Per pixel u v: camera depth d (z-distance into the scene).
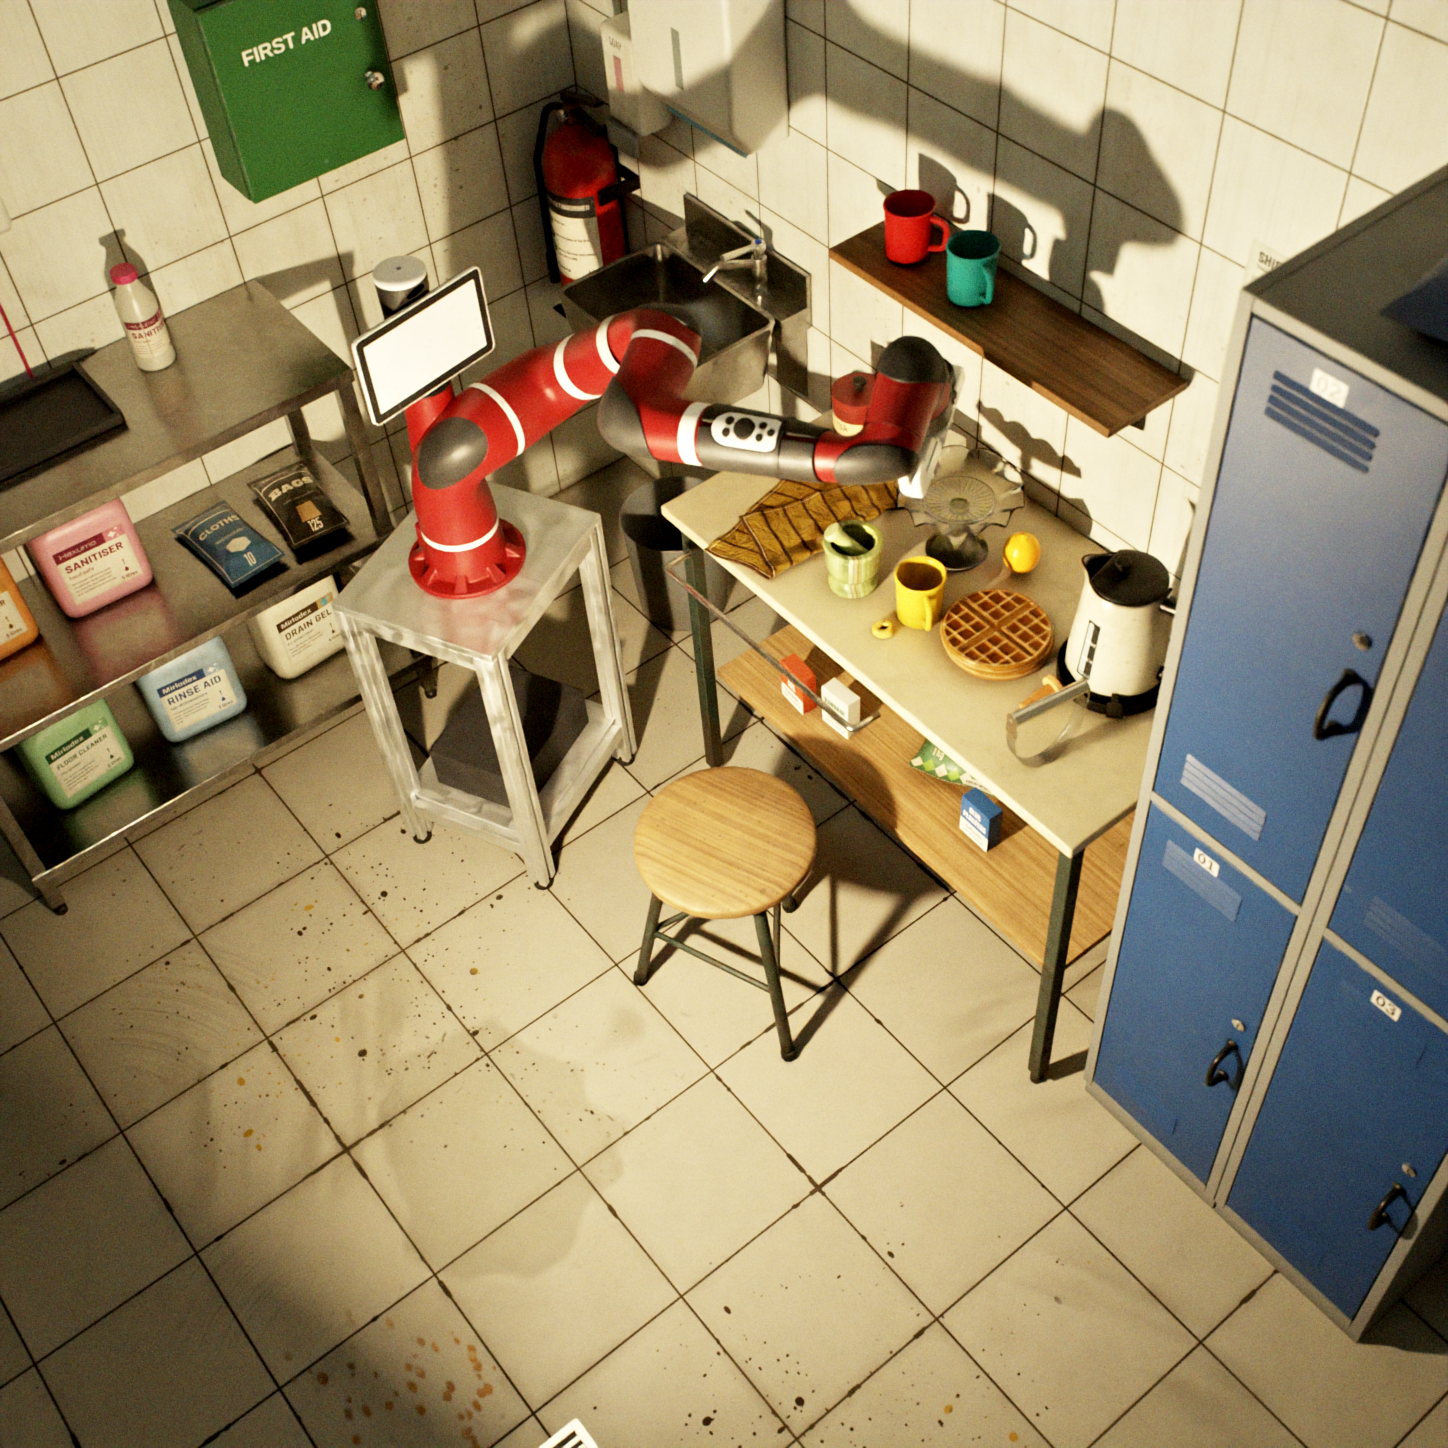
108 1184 3.054
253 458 3.562
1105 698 2.646
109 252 3.093
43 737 3.297
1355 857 2.104
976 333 2.628
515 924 3.375
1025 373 2.558
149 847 3.550
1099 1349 2.771
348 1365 2.818
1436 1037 2.159
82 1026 3.273
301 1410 2.774
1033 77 2.467
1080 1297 2.829
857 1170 2.997
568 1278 2.896
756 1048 3.165
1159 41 2.248
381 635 3.004
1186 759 2.277
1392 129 2.034
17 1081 3.202
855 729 2.740
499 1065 3.170
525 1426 2.739
